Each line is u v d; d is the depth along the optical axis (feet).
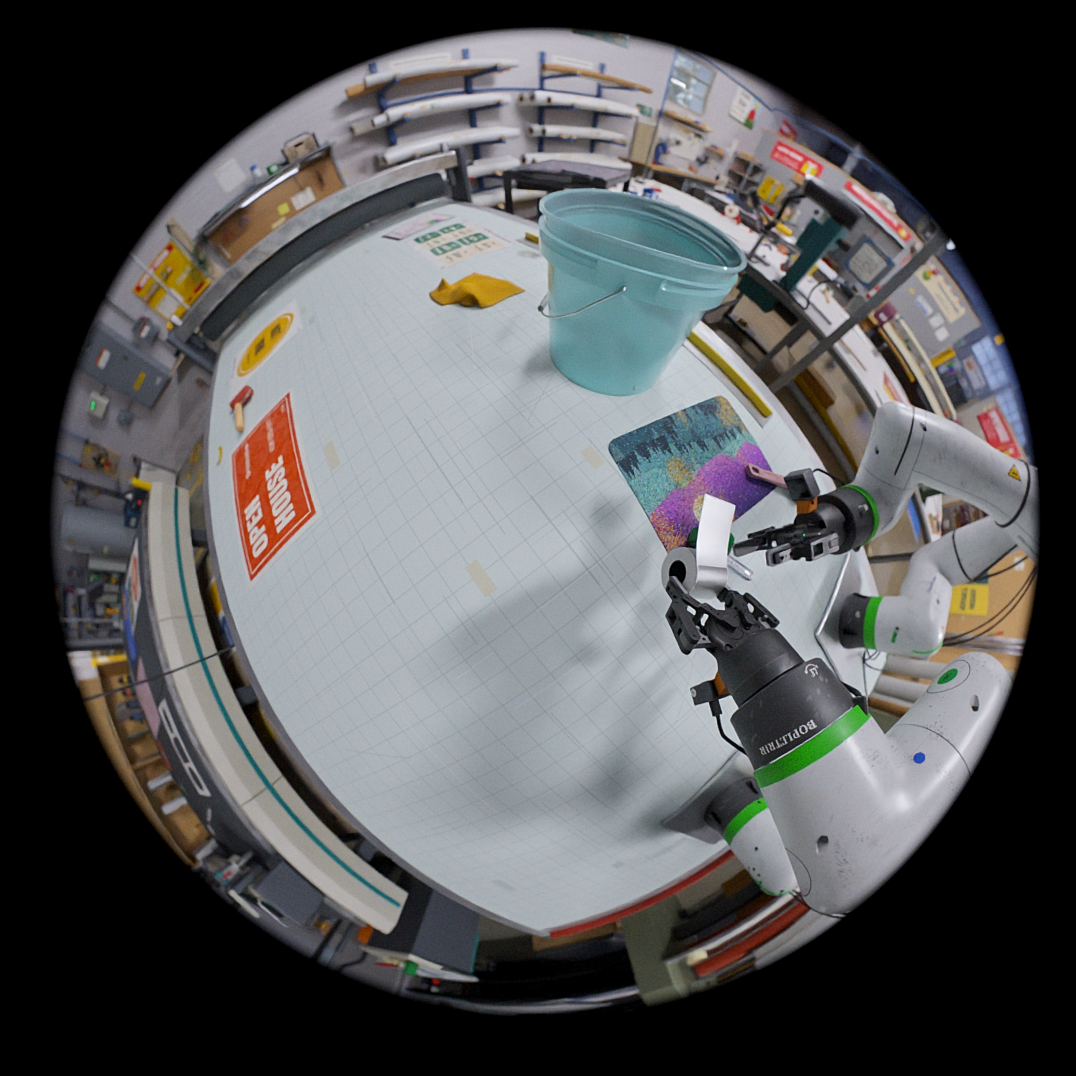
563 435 1.386
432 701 1.120
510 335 1.523
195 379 3.317
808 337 5.976
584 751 1.086
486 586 1.237
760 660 0.485
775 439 1.443
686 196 3.227
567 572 1.257
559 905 0.746
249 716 2.623
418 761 1.042
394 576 1.232
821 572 1.275
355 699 1.094
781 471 1.398
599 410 1.422
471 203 2.283
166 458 3.601
